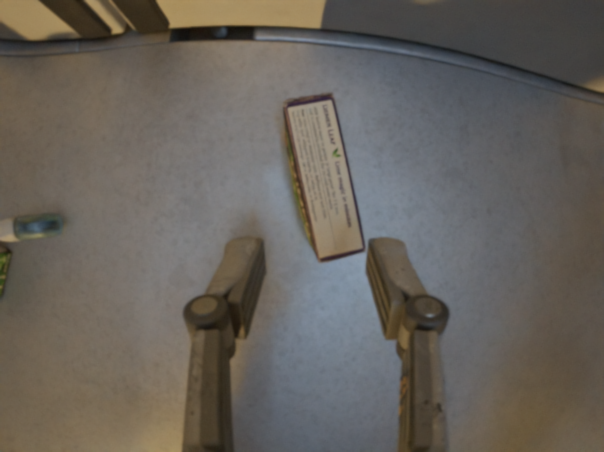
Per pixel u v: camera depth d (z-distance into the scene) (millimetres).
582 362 262
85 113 215
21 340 221
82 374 227
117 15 191
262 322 235
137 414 232
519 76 241
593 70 207
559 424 265
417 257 240
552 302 254
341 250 162
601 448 272
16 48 208
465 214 241
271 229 231
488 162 240
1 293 217
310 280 236
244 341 235
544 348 256
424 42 223
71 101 214
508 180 243
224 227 229
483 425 256
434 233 240
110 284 225
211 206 228
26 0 160
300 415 242
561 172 247
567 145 246
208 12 194
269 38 225
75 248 221
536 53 201
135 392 231
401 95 232
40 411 226
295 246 233
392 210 237
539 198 246
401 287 84
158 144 222
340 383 242
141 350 230
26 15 173
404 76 232
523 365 255
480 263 245
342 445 246
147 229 225
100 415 230
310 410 242
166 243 227
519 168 243
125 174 221
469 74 235
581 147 247
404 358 72
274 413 240
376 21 202
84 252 222
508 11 160
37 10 168
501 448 261
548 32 172
